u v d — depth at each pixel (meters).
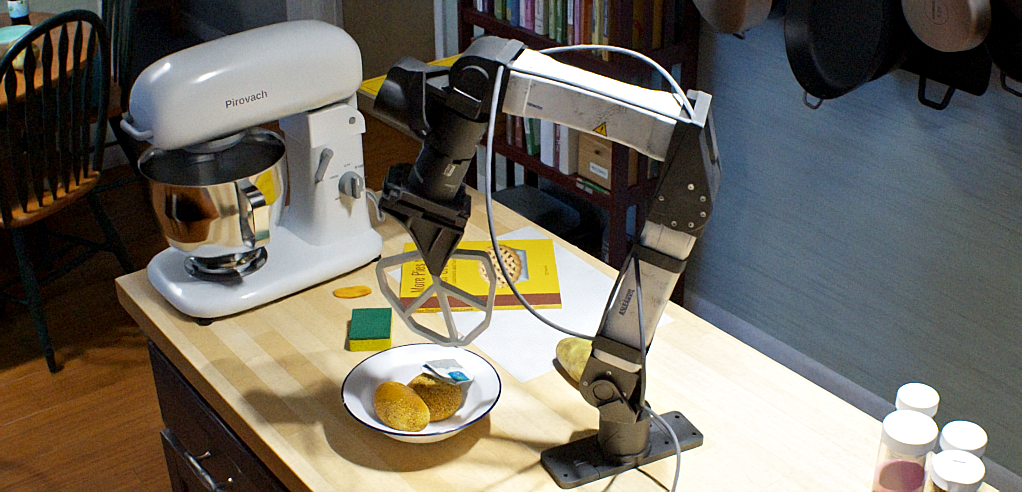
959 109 2.535
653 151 1.243
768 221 3.126
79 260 3.313
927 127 2.622
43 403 3.102
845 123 2.815
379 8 4.546
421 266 1.868
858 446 1.472
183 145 1.648
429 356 1.574
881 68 2.531
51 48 2.932
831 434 1.496
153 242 3.919
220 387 1.594
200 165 1.858
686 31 3.067
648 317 1.347
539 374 1.622
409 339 1.701
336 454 1.469
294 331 1.720
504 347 1.681
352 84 1.796
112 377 3.219
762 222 3.145
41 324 3.185
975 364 2.702
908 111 2.652
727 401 1.564
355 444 1.487
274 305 1.783
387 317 1.709
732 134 3.135
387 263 1.413
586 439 1.479
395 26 4.491
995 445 2.716
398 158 4.497
